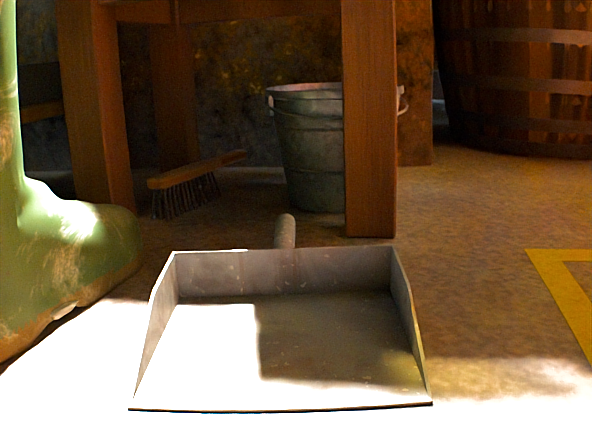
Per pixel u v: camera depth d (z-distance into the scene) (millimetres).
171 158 1042
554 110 1077
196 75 1130
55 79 958
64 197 992
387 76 617
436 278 559
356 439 324
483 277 553
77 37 674
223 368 407
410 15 1007
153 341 430
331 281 527
